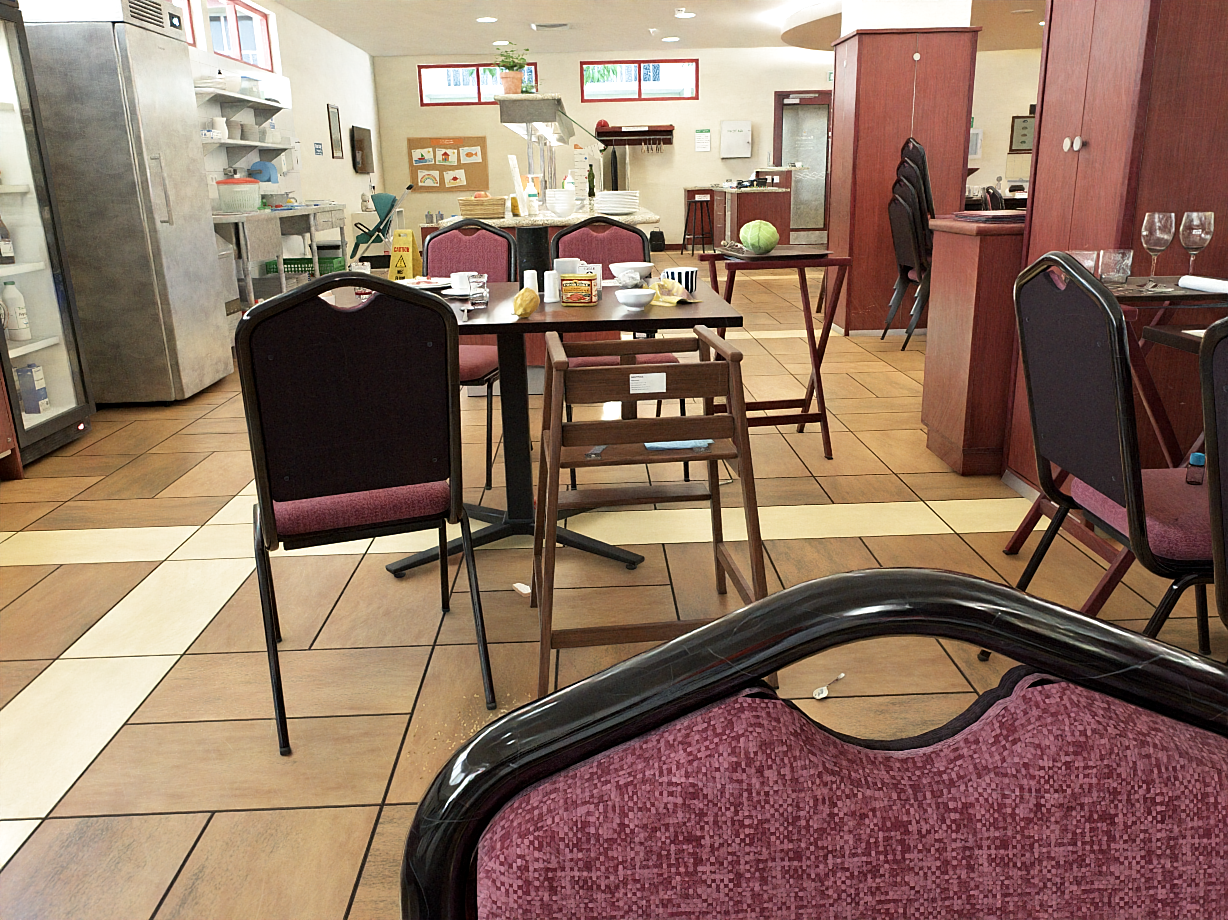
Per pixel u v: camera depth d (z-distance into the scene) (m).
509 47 12.683
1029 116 13.696
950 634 0.363
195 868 1.573
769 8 10.163
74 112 4.437
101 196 4.547
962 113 6.040
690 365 1.956
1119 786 0.350
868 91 5.985
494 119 13.505
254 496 3.441
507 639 2.326
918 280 5.763
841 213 6.430
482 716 1.996
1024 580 2.108
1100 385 1.645
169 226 4.726
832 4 9.405
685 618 2.412
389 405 1.803
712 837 0.344
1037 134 3.076
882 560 2.738
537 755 0.357
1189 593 2.480
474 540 2.839
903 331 6.419
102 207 4.562
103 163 4.505
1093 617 0.372
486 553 2.863
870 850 0.348
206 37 7.378
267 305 1.633
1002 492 3.281
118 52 4.381
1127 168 2.570
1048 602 0.370
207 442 4.180
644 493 2.433
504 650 2.273
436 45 12.317
